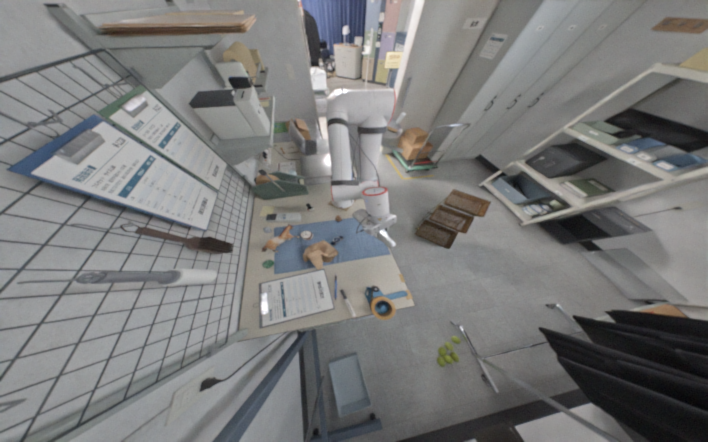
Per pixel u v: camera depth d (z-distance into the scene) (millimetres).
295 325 617
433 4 1217
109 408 248
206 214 515
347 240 832
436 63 1586
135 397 284
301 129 1471
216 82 917
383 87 4690
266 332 604
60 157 251
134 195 336
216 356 505
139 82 422
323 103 3438
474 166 2505
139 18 441
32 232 251
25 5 300
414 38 1383
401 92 1796
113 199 302
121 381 303
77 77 346
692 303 1223
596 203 1285
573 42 1285
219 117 616
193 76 729
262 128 688
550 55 1348
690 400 483
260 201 990
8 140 219
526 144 1955
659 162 1020
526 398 1055
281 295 675
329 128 507
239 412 398
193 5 876
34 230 253
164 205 392
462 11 1278
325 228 874
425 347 1207
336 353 1185
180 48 391
